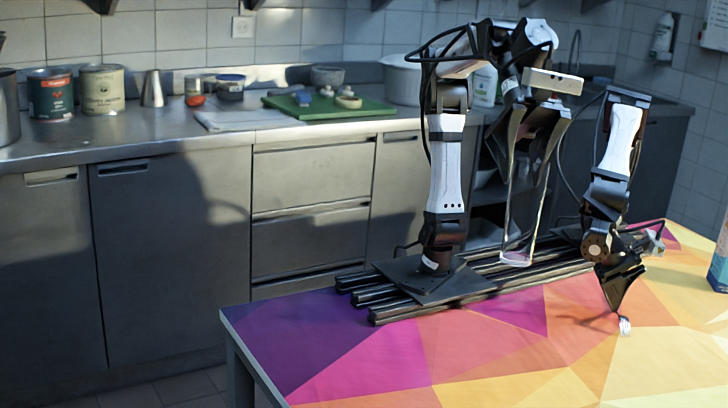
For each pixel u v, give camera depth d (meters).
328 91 2.379
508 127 0.934
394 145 2.315
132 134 1.907
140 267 2.023
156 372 2.304
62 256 1.874
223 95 2.362
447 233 1.291
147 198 1.938
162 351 2.194
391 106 2.428
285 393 1.054
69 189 1.802
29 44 2.072
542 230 2.981
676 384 1.123
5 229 1.750
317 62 2.653
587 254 1.216
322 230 2.317
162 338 2.173
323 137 2.157
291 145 2.145
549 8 3.161
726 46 2.857
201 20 2.348
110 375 2.212
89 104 2.085
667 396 1.089
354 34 2.691
